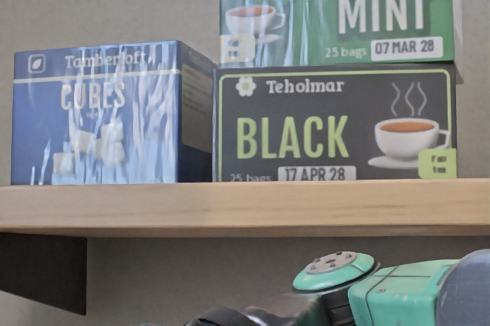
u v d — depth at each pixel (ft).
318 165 1.700
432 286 1.171
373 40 1.712
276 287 2.199
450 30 1.672
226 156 1.727
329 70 1.713
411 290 1.197
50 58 1.874
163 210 1.508
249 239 2.223
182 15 2.312
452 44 1.669
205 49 2.291
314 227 1.461
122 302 2.273
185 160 1.816
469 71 2.154
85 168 1.829
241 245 2.226
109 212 1.526
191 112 1.858
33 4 2.401
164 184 1.513
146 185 1.519
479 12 2.162
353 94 1.702
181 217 1.500
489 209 1.402
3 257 1.848
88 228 1.544
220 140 1.732
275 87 1.725
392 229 1.570
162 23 2.321
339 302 1.308
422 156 1.672
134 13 2.339
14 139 1.879
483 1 2.163
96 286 2.291
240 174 1.720
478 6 2.164
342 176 1.691
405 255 2.144
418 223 1.423
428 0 1.689
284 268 2.199
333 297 1.308
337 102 1.706
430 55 1.678
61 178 1.841
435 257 2.130
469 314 1.089
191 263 2.247
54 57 1.871
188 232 1.766
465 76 2.155
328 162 1.697
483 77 2.146
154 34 2.323
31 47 2.390
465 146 2.140
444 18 1.677
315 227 1.461
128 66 1.825
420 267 1.278
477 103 2.143
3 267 1.846
